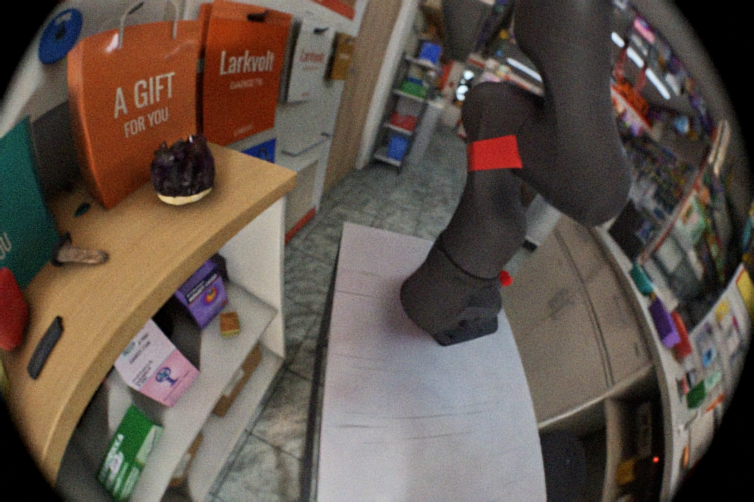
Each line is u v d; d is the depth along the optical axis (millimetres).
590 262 748
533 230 2178
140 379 250
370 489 200
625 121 1757
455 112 6494
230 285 637
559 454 337
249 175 334
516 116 207
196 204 260
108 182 187
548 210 1993
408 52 2025
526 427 287
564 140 158
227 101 475
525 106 198
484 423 289
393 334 378
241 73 461
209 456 514
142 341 280
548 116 164
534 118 188
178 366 352
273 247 473
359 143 2307
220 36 329
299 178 1271
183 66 220
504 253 284
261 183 326
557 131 160
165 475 227
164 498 257
